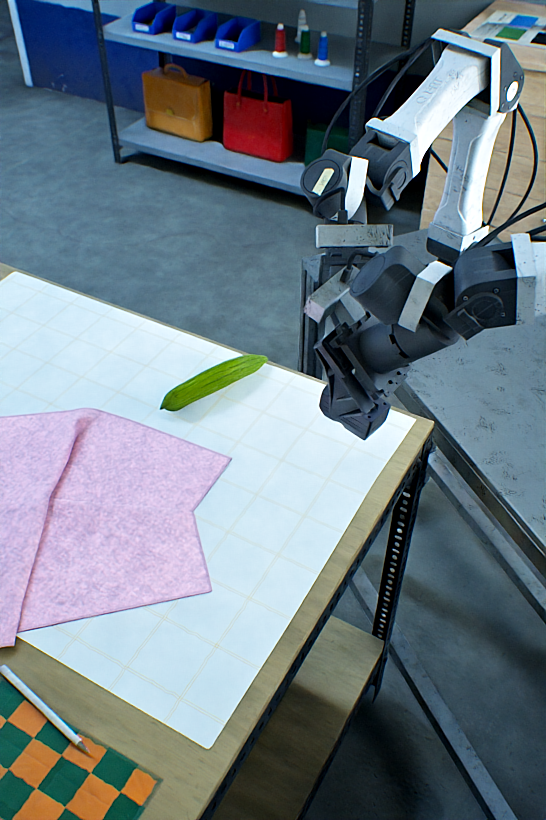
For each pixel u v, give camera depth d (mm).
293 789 1352
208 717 808
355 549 965
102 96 4003
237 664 852
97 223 3147
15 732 797
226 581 930
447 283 822
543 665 1736
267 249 3002
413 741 1613
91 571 938
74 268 2908
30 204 3262
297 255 2970
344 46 3004
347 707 1459
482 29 2501
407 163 1020
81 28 3807
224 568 944
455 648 1767
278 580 931
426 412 1189
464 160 1183
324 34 2795
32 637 876
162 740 792
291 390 1179
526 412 1171
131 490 1031
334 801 1527
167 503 1015
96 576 933
